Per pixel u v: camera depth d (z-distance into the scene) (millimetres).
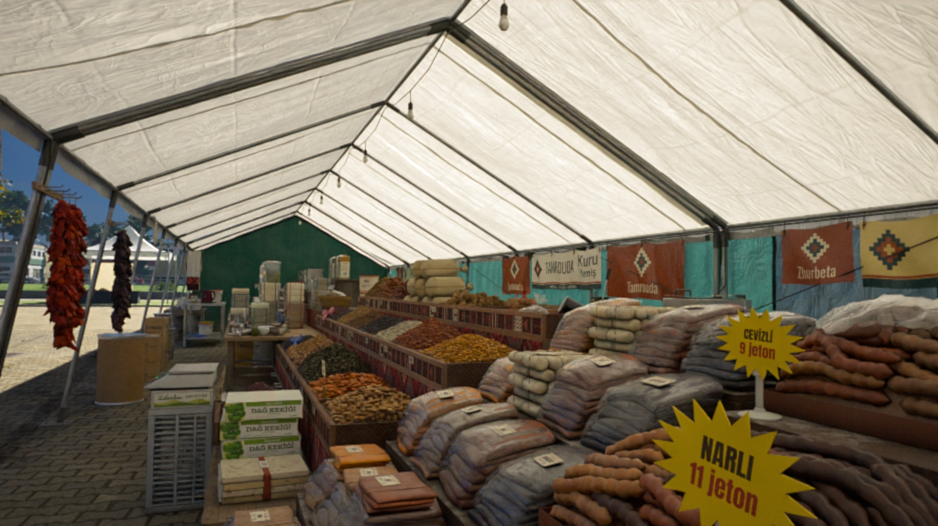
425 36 4426
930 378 1084
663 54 3517
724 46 3279
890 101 3042
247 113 4729
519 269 8725
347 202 11801
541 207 6826
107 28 2532
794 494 849
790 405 1325
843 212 4092
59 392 6797
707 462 695
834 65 3072
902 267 3721
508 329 2819
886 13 2659
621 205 5766
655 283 5894
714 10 3112
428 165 7351
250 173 7404
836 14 2801
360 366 3454
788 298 4590
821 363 1281
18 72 2649
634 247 6215
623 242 6385
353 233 14589
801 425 1245
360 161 8808
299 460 2485
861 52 2921
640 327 1916
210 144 5139
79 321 3845
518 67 4523
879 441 1120
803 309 4481
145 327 8638
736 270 5040
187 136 4669
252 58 3569
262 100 4589
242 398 2663
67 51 2615
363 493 1454
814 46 3026
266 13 2934
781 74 3274
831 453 940
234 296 6469
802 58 3125
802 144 3667
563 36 3879
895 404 1138
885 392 1163
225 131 4912
